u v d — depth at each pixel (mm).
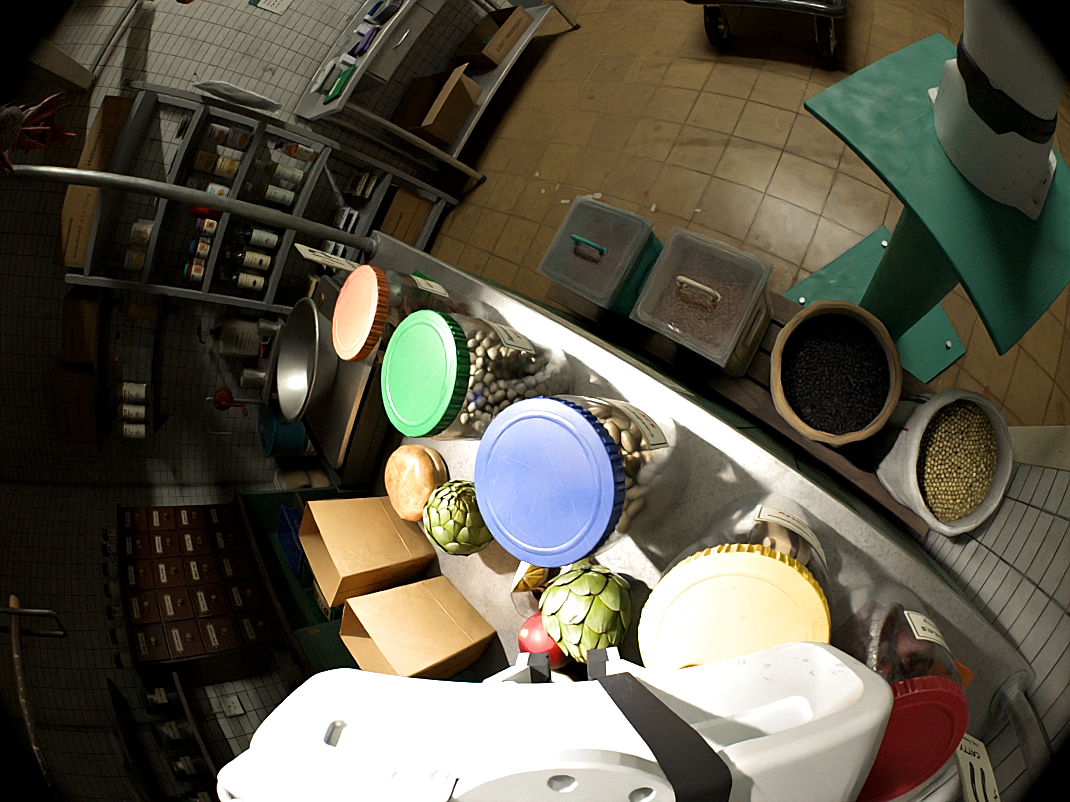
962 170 167
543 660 153
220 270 1313
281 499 1842
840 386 541
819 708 67
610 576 366
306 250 434
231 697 932
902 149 214
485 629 471
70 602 612
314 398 542
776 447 580
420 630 420
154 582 942
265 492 1745
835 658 84
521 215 1587
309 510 487
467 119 1537
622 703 92
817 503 276
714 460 336
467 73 1594
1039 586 139
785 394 605
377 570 459
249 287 1358
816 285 915
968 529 335
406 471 519
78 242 598
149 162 836
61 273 680
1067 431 171
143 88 476
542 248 1512
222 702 883
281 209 1499
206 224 1060
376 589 495
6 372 491
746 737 69
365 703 97
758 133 993
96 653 574
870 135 234
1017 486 291
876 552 237
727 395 890
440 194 1745
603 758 60
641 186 1262
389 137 1673
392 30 953
